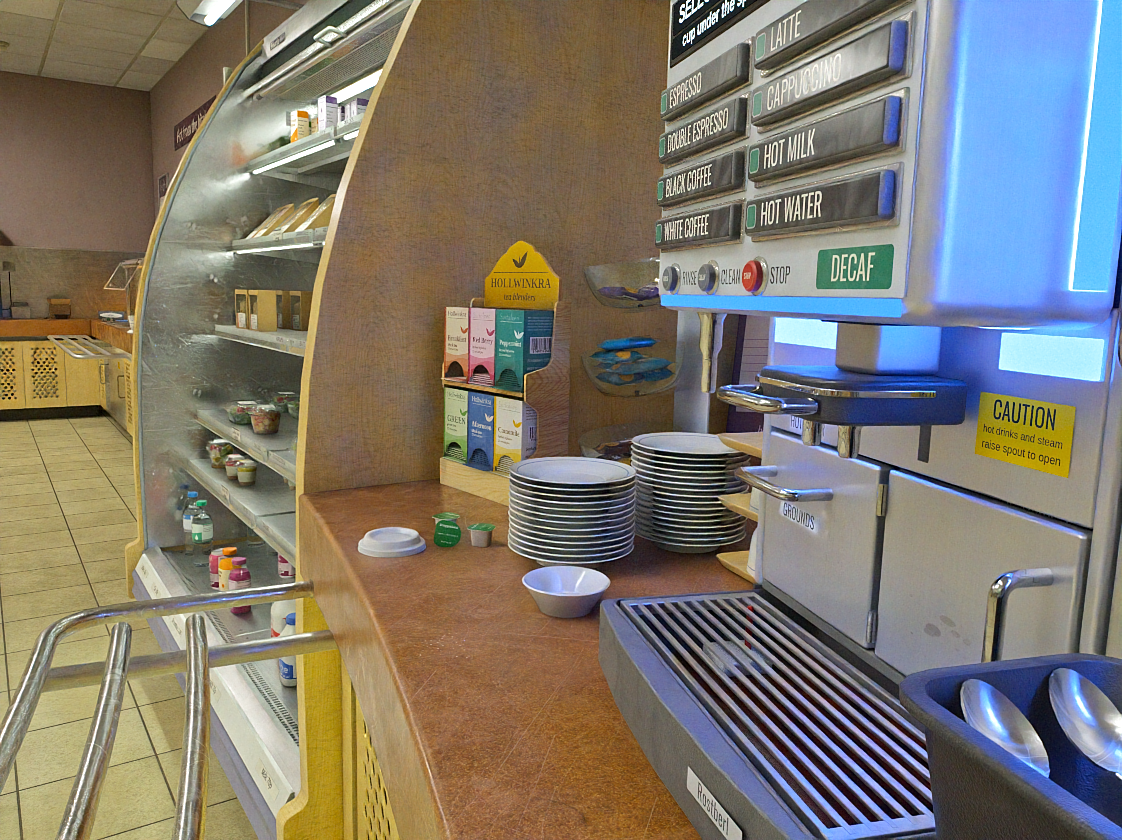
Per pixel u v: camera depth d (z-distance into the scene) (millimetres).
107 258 7908
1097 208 355
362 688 910
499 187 1475
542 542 1008
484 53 1426
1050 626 405
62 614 3050
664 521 1084
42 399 7239
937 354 465
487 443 1331
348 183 1322
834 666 557
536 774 574
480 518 1223
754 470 661
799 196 417
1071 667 341
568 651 774
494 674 723
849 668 556
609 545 990
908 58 345
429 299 1427
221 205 2850
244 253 2913
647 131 1645
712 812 437
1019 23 334
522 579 876
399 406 1421
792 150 423
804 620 716
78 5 5500
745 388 492
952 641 472
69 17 5754
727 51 495
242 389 2968
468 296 1468
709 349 593
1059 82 343
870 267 375
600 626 660
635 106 1621
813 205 404
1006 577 399
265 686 1928
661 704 503
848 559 572
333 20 2305
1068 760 341
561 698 683
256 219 2921
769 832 390
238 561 2349
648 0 1606
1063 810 241
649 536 1094
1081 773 342
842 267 396
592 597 845
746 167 488
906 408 436
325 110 2369
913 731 476
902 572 515
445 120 1401
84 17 5747
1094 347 379
